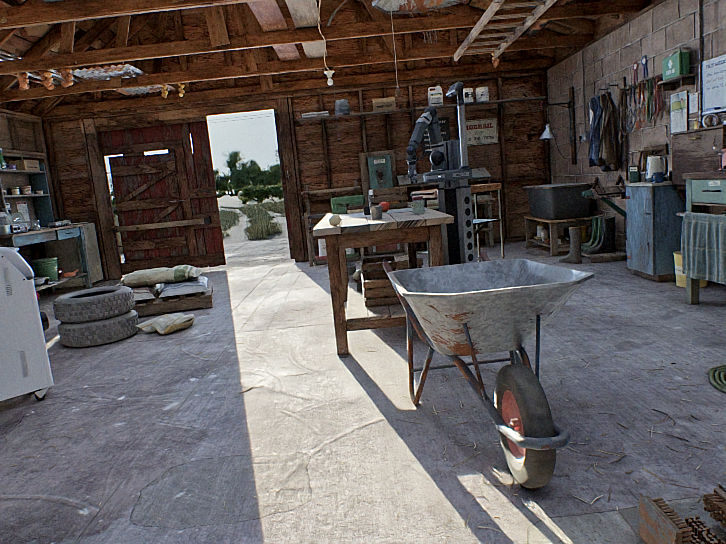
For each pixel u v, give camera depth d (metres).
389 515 1.670
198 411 2.637
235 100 7.358
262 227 14.377
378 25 4.907
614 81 5.471
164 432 2.429
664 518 1.325
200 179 7.669
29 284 2.899
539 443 1.513
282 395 2.745
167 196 7.701
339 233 3.087
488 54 7.393
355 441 2.178
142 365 3.478
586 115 6.254
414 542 1.532
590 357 2.858
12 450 2.375
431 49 6.103
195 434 2.380
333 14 5.841
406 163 7.615
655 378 2.501
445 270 2.504
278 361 3.302
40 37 6.048
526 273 2.376
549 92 7.329
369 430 2.264
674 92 4.510
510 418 1.847
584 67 6.179
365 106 7.485
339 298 3.247
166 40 7.304
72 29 4.923
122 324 4.164
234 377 3.085
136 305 4.923
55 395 3.053
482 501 1.695
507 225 7.684
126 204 7.686
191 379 3.119
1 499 1.963
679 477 1.709
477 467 1.896
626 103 5.177
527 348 3.102
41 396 2.988
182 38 7.266
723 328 3.104
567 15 4.912
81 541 1.672
